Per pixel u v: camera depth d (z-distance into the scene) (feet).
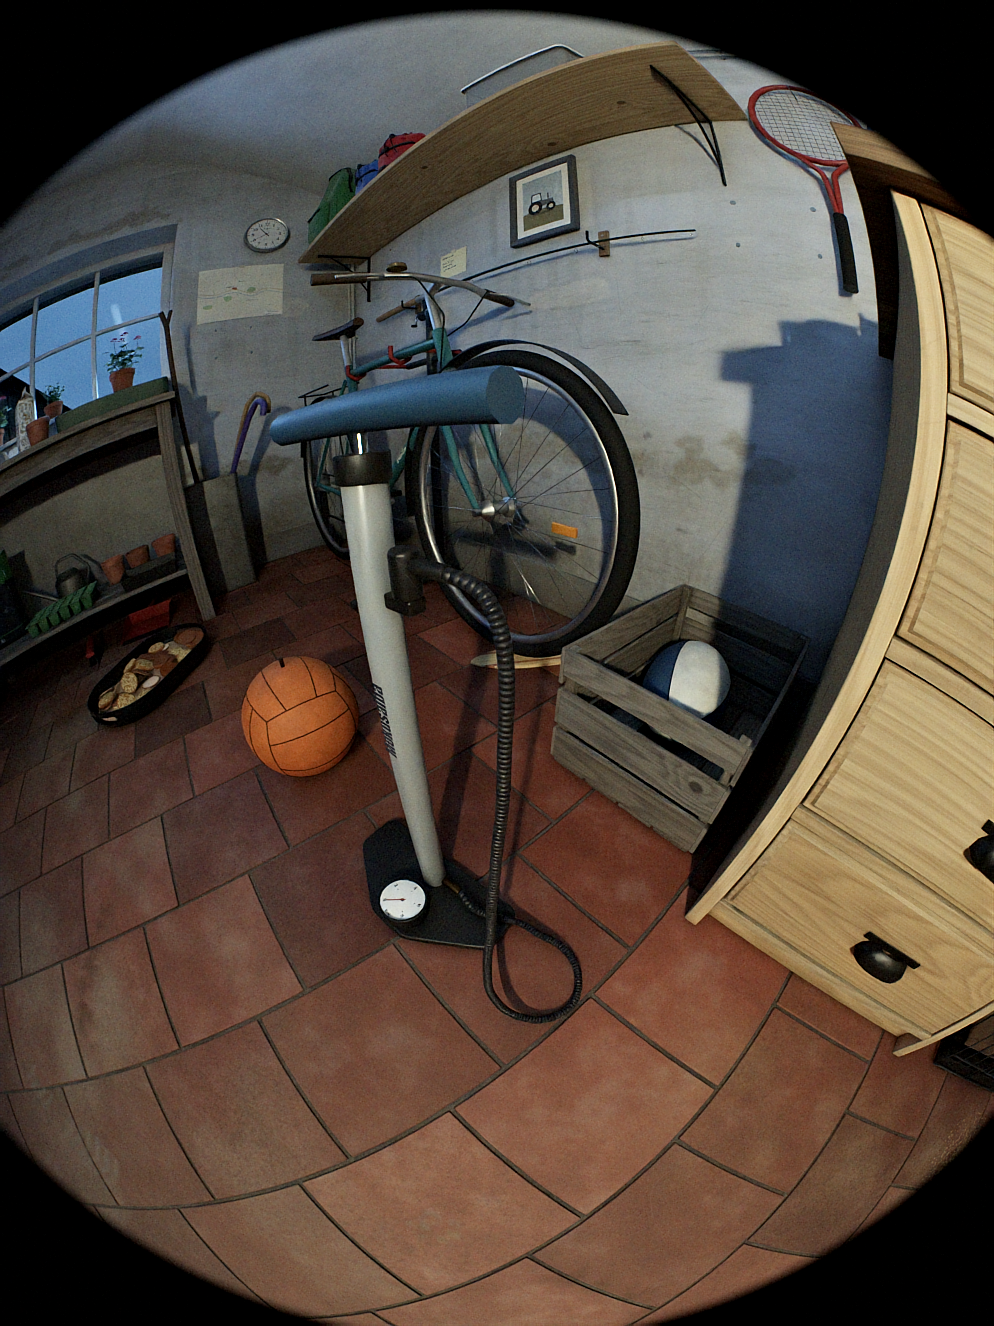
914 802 0.659
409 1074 1.044
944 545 0.461
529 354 1.931
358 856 1.911
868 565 1.195
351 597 4.572
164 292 2.858
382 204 2.268
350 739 2.238
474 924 1.587
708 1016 1.156
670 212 1.369
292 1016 1.187
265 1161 0.573
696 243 1.441
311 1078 0.967
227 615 4.357
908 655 0.617
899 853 0.709
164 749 2.461
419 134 1.425
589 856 1.913
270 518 5.739
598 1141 0.775
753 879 1.201
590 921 1.618
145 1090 0.634
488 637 3.404
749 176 0.743
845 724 0.807
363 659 3.453
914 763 0.650
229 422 4.521
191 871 1.699
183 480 4.467
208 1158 0.477
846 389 1.371
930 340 0.255
